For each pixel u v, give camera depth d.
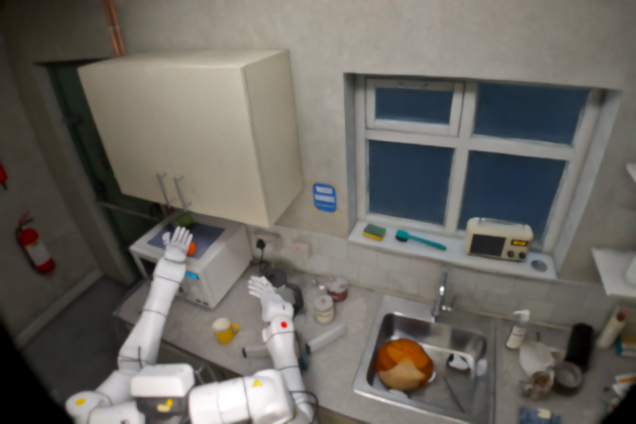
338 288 1.548
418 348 1.380
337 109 1.251
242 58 1.075
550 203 1.282
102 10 1.439
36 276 2.310
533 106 1.144
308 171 1.441
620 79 0.871
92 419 0.603
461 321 1.423
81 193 2.336
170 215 1.797
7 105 2.010
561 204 1.236
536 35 0.908
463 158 1.299
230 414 0.669
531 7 0.880
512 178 1.294
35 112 2.092
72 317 2.465
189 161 1.220
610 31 0.828
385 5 1.022
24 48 1.821
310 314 1.507
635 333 1.214
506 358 1.245
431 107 1.281
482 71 1.010
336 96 1.227
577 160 1.141
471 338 1.395
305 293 1.619
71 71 1.913
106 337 2.318
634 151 0.940
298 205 1.558
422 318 1.453
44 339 2.233
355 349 1.339
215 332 1.328
